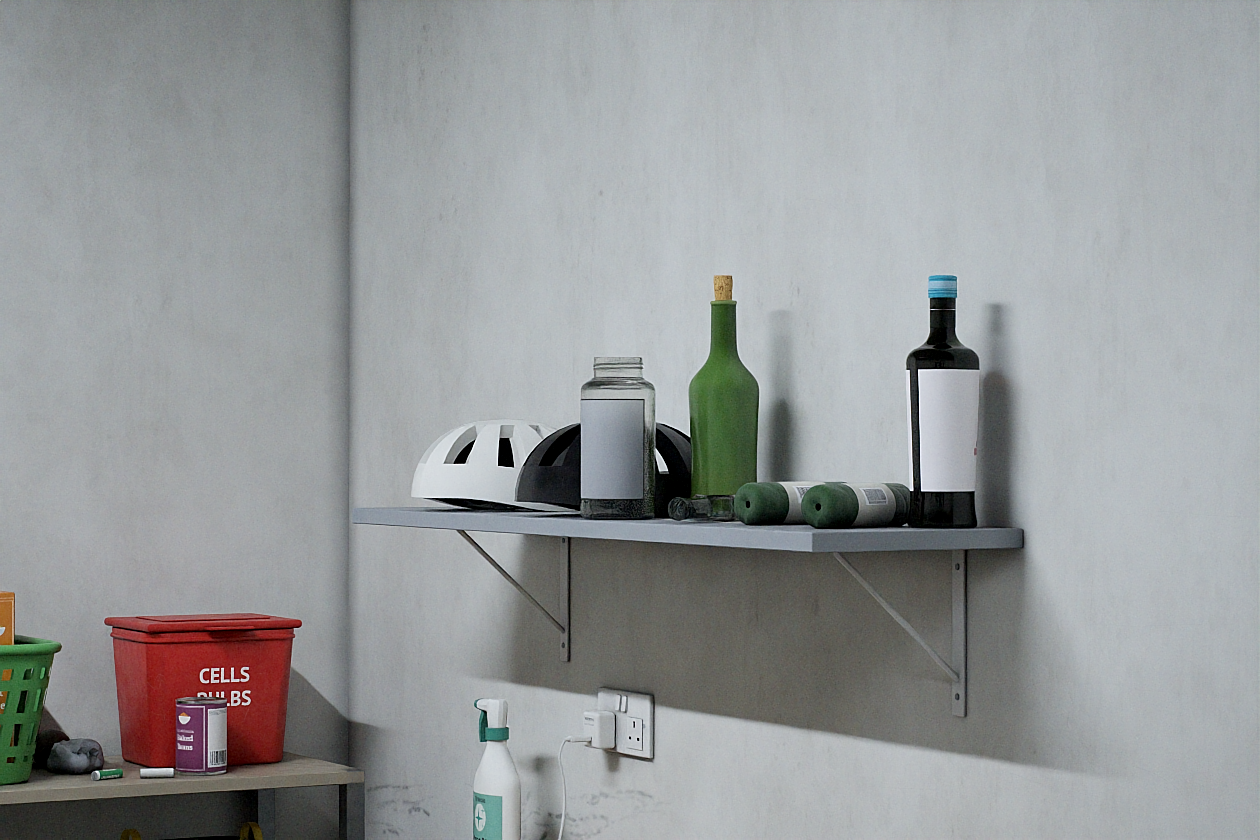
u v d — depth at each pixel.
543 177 4.369
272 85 4.902
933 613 3.513
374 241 4.880
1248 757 3.034
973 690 3.443
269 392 4.896
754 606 3.858
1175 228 3.137
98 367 4.755
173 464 4.815
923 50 3.536
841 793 3.680
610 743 4.145
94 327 4.752
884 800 3.599
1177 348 3.133
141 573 4.788
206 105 4.846
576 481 3.761
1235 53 3.057
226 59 4.863
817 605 3.729
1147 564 3.174
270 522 4.896
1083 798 3.266
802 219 3.763
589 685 4.240
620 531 3.589
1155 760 3.161
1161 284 3.156
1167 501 3.146
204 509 4.840
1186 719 3.118
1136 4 3.194
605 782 4.198
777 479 3.811
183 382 4.824
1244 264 3.043
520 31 4.434
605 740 4.141
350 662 4.954
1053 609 3.314
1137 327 3.190
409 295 4.763
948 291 3.372
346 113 4.966
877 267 3.617
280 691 4.625
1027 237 3.359
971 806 3.446
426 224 4.710
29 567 4.698
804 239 3.759
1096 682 3.248
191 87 4.833
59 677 4.721
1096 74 3.253
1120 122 3.217
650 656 4.090
